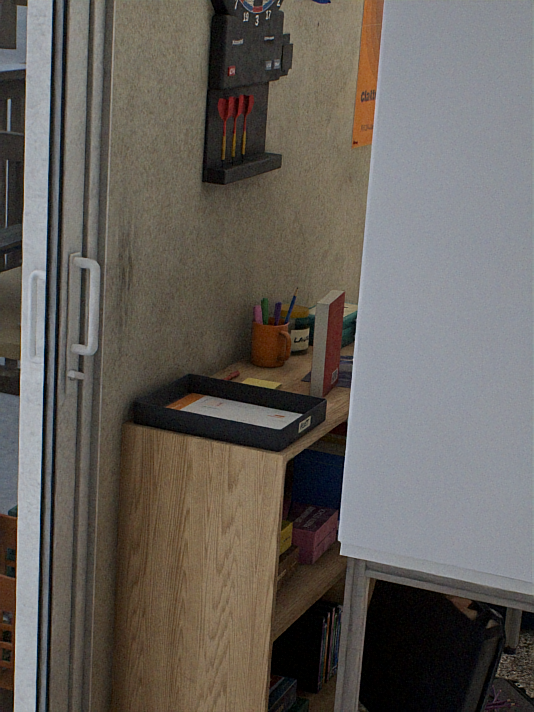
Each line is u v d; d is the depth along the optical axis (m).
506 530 2.750
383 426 2.772
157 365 3.372
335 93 4.021
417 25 2.565
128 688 3.439
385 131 2.629
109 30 2.945
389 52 2.592
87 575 3.282
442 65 2.570
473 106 2.571
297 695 3.870
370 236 2.687
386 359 2.737
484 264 2.636
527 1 2.499
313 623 3.835
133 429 3.263
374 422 2.775
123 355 3.221
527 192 2.580
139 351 3.283
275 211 3.805
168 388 3.392
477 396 2.701
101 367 3.142
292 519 3.698
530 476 2.709
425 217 2.647
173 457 3.249
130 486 3.302
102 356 3.137
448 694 3.416
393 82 2.603
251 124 3.567
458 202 2.622
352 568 2.884
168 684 3.402
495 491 2.737
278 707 3.607
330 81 3.975
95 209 3.038
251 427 3.186
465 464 2.741
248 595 3.277
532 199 2.581
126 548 3.346
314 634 3.842
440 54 2.566
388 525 2.820
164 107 3.187
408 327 2.708
